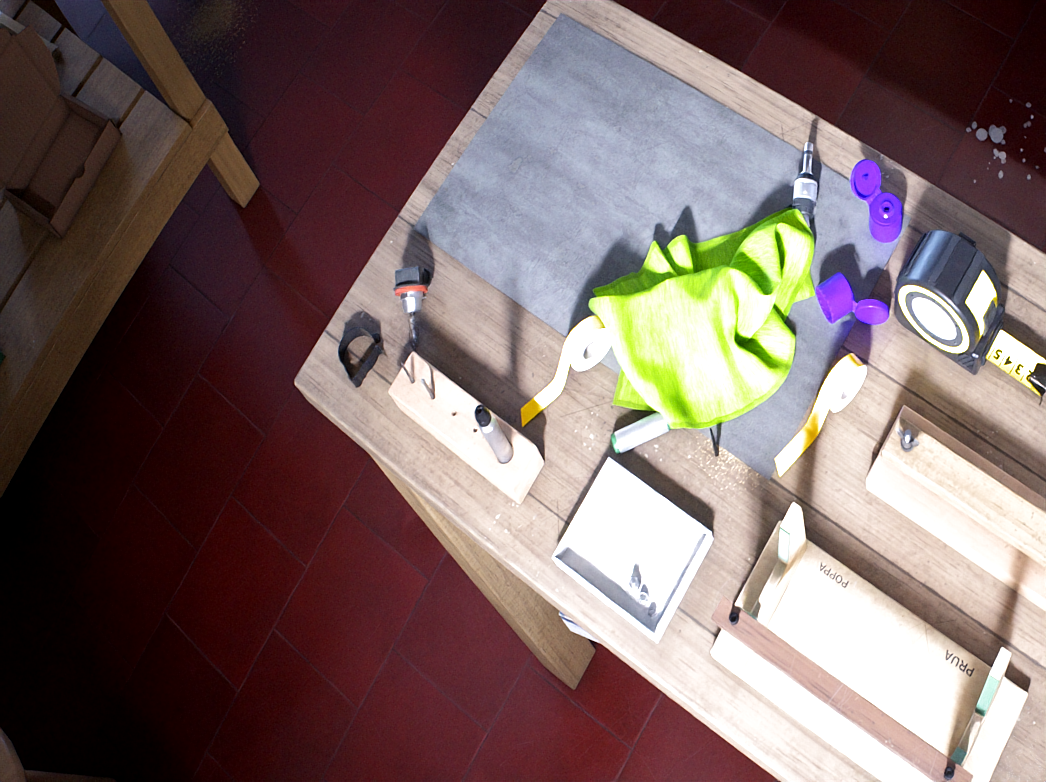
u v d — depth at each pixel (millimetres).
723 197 1005
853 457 929
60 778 1455
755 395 943
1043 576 877
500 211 1007
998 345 943
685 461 930
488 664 1702
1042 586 874
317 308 1900
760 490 922
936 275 888
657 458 931
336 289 1910
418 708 1681
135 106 1756
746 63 2033
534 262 989
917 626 873
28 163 1700
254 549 1764
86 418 1846
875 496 918
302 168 1994
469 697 1686
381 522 1775
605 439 937
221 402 1848
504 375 957
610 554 905
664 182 1011
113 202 1694
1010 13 2060
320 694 1688
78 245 1671
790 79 2019
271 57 2083
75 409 1853
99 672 1699
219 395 1853
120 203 1693
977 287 896
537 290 980
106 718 1674
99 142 1690
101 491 1801
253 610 1731
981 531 889
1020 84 2009
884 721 775
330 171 1989
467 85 2037
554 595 897
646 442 936
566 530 914
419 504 1120
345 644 1713
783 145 1020
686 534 909
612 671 1697
